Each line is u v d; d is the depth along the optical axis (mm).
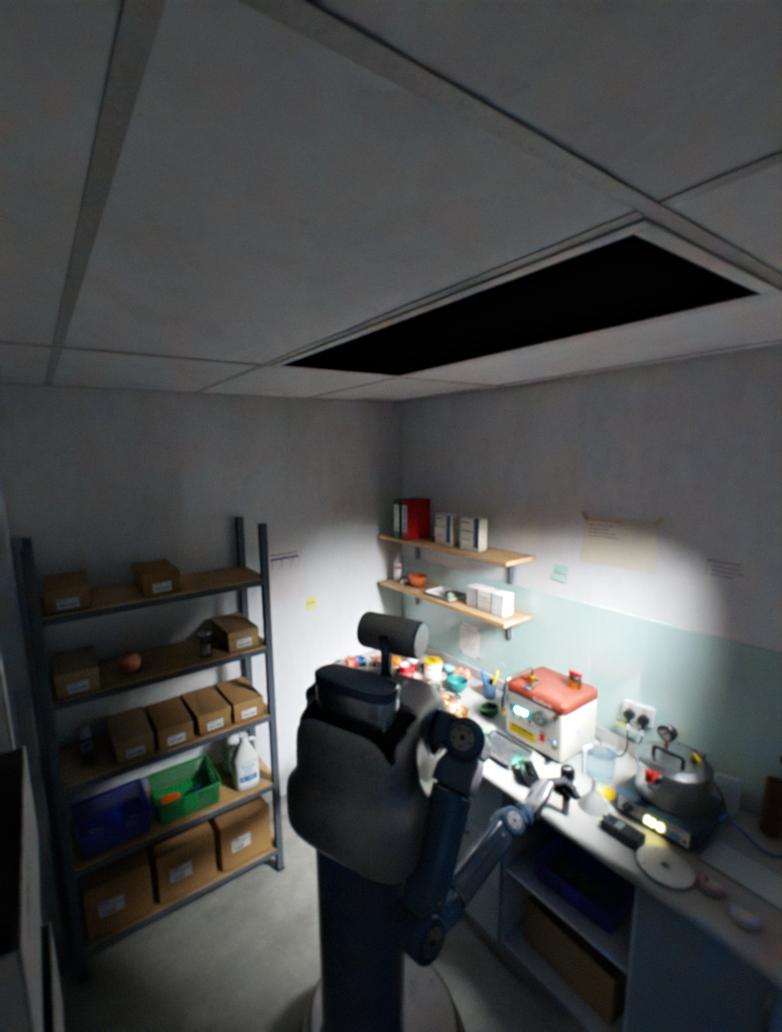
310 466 2674
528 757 1964
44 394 1939
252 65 370
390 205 585
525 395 2245
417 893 1193
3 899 550
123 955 2081
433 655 2959
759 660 1604
